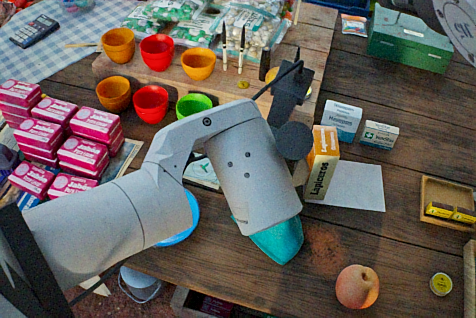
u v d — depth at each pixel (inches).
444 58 42.70
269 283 28.03
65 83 40.51
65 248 10.76
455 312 26.78
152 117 35.65
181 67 37.98
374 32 43.16
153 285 50.46
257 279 28.19
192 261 28.84
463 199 33.00
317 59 39.71
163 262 28.67
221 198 32.38
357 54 45.74
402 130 38.13
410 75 43.72
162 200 12.28
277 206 13.77
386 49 44.32
